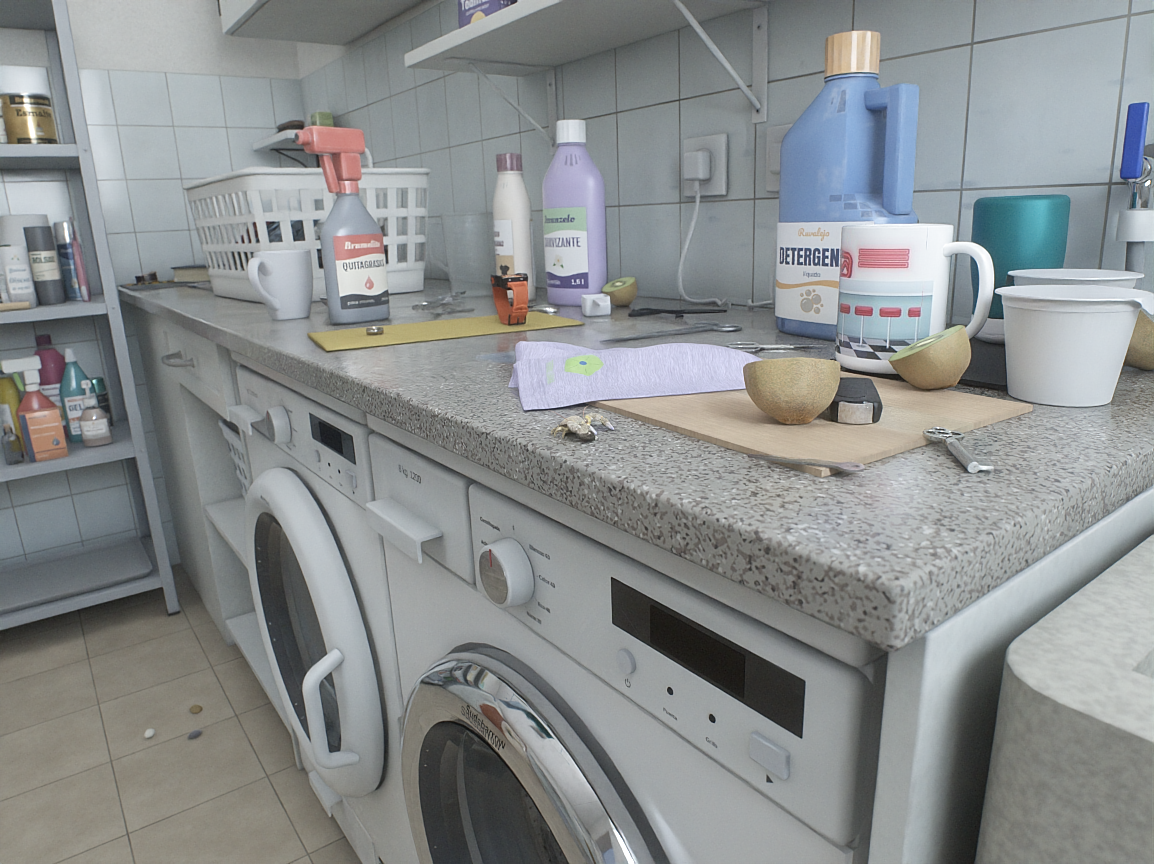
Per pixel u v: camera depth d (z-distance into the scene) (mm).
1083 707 265
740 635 403
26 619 1927
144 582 2084
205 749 1576
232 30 1868
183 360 1464
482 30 1105
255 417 1160
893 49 869
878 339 597
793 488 376
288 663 1268
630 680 495
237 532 1696
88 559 2234
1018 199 660
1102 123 718
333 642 934
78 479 2264
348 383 706
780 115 1010
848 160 748
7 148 1720
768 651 389
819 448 424
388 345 875
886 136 731
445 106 1708
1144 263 713
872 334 599
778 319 861
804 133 777
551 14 1013
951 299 873
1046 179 768
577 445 461
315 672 907
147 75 2167
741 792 436
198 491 1858
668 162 1191
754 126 1047
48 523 2238
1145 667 299
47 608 1952
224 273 1584
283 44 2374
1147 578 354
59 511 2249
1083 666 289
